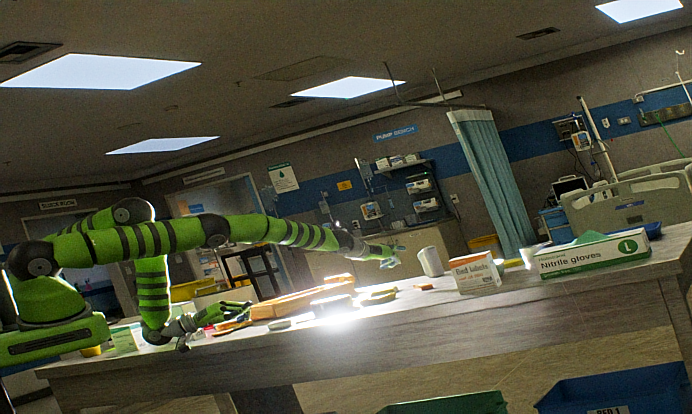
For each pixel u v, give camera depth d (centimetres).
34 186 960.5
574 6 654.6
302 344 217.5
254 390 337.0
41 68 472.2
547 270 197.5
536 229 916.6
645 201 641.1
